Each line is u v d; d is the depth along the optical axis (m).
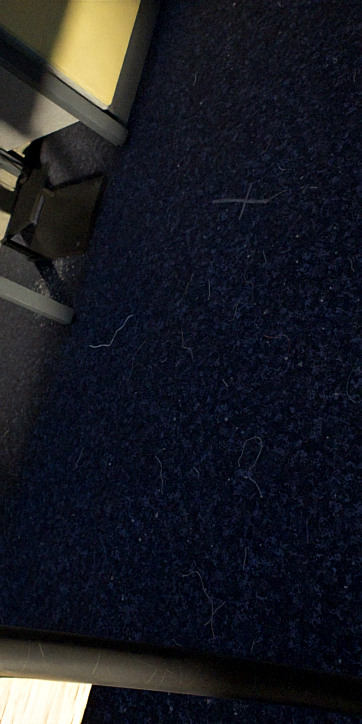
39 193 1.915
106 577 1.452
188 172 1.721
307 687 0.447
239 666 0.424
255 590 1.175
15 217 2.071
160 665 0.392
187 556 1.308
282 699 0.438
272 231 1.432
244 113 1.633
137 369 1.610
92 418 1.675
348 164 1.341
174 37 1.981
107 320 1.768
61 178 2.220
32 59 1.816
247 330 1.389
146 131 1.931
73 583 1.523
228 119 1.671
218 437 1.350
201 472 1.352
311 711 1.042
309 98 1.485
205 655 0.415
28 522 1.724
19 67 1.771
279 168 1.481
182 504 1.362
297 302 1.317
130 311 1.707
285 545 1.160
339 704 0.461
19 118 2.123
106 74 1.907
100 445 1.616
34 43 1.774
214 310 1.482
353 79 1.409
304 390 1.236
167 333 1.573
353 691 0.469
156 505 1.414
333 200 1.338
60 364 1.862
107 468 1.569
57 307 1.842
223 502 1.287
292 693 0.440
